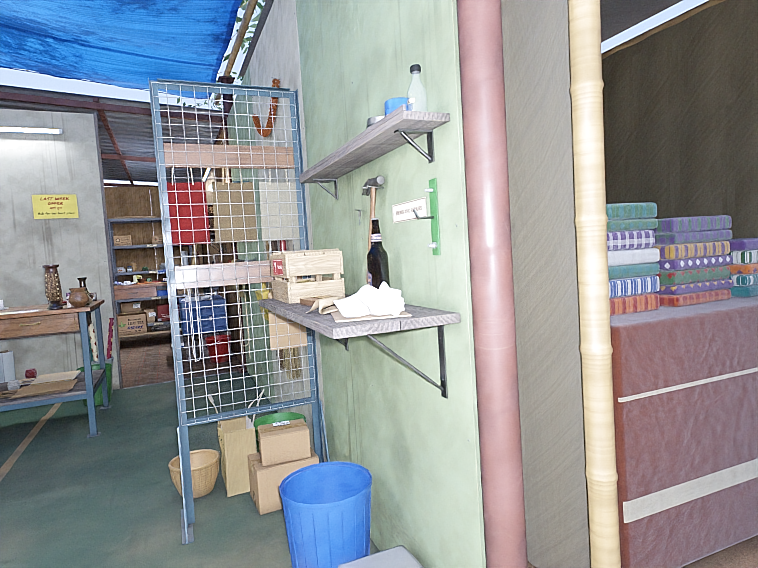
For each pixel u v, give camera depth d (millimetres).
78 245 4113
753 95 3309
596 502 1193
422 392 1324
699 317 1519
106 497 2267
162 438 2979
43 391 3071
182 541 1861
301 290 1603
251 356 4268
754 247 1817
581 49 1130
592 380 1174
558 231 1337
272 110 2617
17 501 2293
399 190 1354
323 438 2295
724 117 3508
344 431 1989
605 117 4407
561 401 1382
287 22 2288
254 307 3897
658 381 1454
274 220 2128
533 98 1389
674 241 1658
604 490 1181
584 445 1313
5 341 3942
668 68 3842
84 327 3067
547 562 1480
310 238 2228
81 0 2798
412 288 1329
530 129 1406
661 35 3866
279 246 2853
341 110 1724
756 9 3263
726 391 1573
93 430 3102
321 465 1708
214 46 3654
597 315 1158
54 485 2433
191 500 1980
